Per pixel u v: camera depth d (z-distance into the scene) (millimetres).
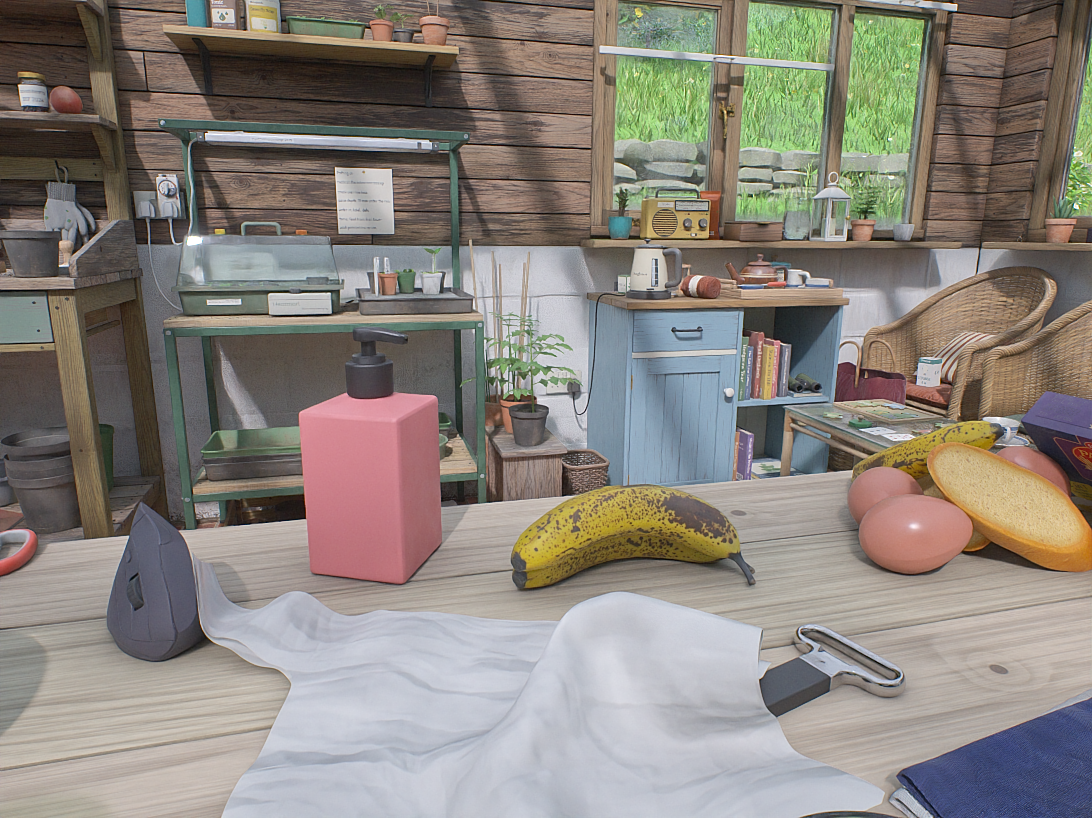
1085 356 2556
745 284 2567
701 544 519
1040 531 535
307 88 2360
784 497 700
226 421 2523
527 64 2526
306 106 2372
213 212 2369
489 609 486
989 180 3140
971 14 2953
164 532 446
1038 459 621
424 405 533
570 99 2592
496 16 2465
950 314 3138
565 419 2862
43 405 2361
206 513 2575
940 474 542
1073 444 597
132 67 2220
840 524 634
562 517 487
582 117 2617
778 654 435
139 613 418
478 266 2637
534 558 474
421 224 2551
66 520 1980
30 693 393
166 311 2396
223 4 2122
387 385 520
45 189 2231
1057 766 332
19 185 2211
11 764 341
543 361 2783
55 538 1936
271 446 2300
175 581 425
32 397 2347
